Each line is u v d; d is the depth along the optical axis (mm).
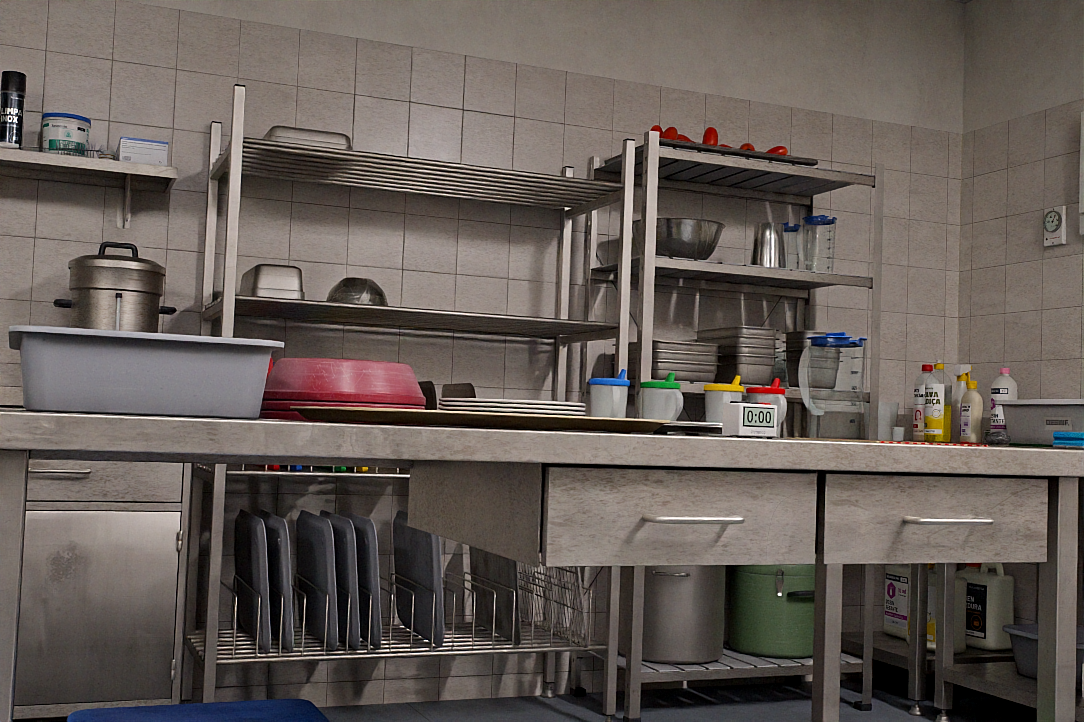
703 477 1638
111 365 1472
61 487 2934
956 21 4780
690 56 4318
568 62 4136
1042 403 3751
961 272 4736
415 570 3586
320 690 3749
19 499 1316
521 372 4035
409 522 2097
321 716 1870
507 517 1667
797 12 4497
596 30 4180
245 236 3706
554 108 4111
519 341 4036
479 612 3797
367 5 3874
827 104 4535
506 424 1540
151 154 3368
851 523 1726
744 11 4410
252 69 3730
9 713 1306
